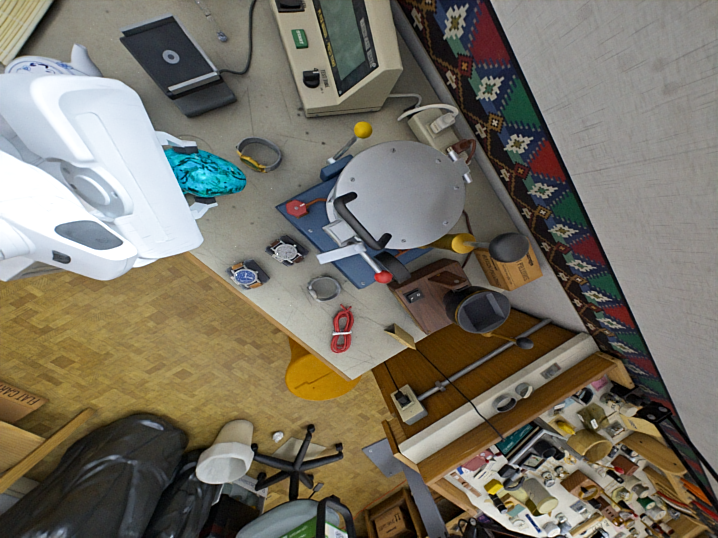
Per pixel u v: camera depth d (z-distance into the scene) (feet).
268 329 4.563
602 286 1.603
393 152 0.846
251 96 1.245
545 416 2.264
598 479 2.772
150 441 4.113
